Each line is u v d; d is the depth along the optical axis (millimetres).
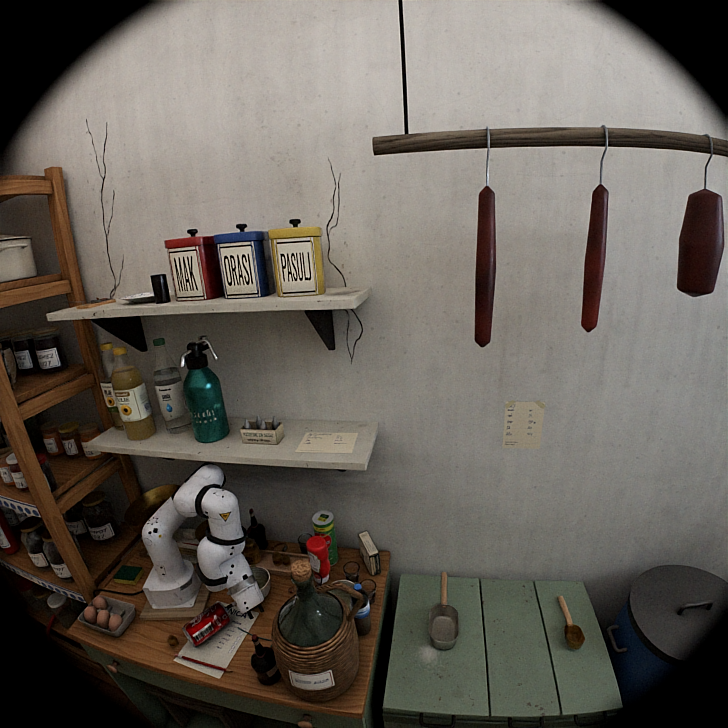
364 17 768
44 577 1110
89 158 973
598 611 1225
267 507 1284
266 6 784
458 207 881
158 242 1027
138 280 1076
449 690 871
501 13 722
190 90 876
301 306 794
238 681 824
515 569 1210
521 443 1053
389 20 764
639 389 951
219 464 1254
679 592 946
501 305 940
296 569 731
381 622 1072
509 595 1137
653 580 1007
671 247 827
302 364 1081
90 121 936
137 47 850
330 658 725
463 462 1104
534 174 830
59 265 1105
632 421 983
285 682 780
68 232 1024
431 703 842
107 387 1059
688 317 871
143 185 978
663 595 950
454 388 1033
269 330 1062
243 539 951
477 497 1137
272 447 991
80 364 1180
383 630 1116
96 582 1136
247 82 853
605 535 1114
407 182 880
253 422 1046
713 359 892
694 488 1016
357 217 925
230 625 977
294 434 1054
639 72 712
